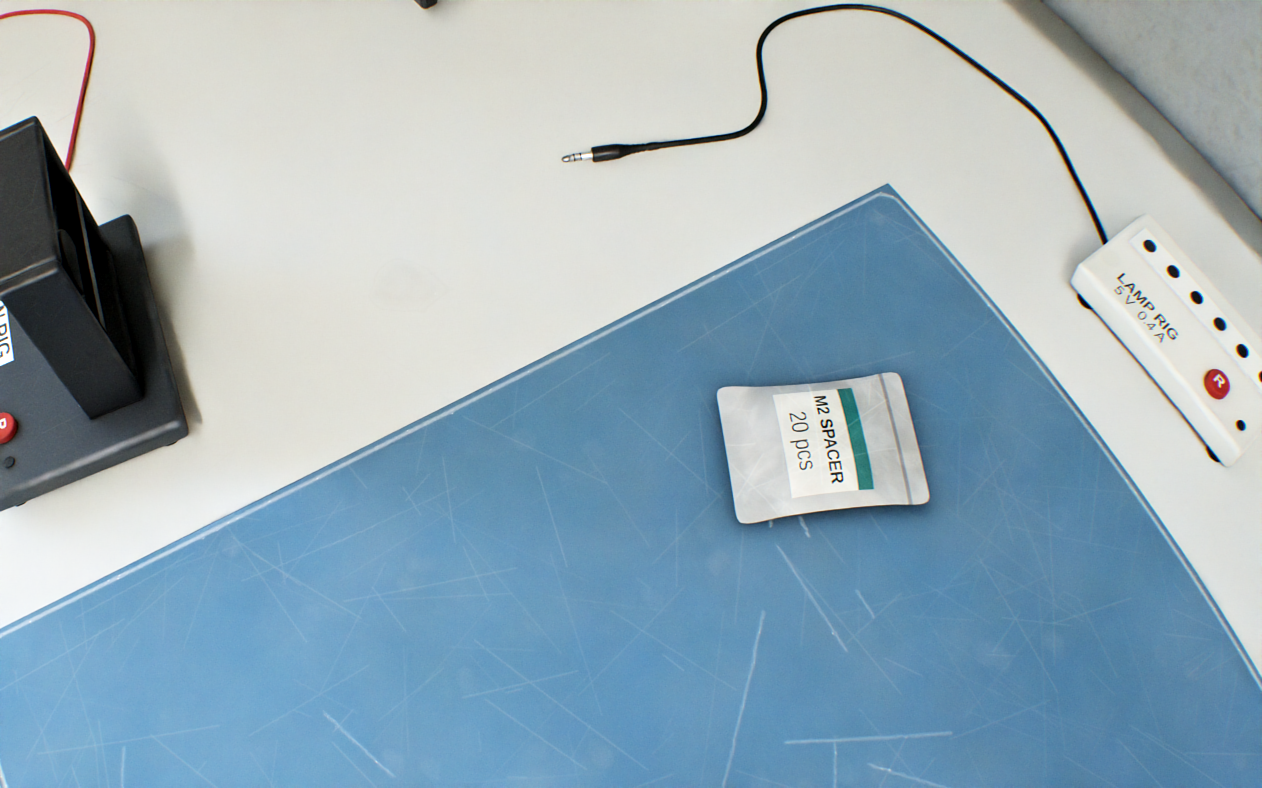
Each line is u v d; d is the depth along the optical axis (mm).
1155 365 367
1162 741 304
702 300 425
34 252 351
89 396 405
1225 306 367
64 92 552
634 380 411
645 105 486
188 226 486
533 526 387
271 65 535
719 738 338
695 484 386
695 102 483
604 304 433
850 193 445
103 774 360
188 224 487
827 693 339
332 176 489
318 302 453
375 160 490
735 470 380
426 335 437
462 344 433
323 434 421
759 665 349
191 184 500
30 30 590
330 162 493
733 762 333
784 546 369
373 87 515
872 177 448
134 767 360
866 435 374
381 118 504
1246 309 386
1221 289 393
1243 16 364
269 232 477
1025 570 348
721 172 460
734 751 335
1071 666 326
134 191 503
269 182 493
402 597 380
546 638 365
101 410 414
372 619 377
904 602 351
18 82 565
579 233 453
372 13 546
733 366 408
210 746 361
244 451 422
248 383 438
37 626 392
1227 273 397
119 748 364
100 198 505
